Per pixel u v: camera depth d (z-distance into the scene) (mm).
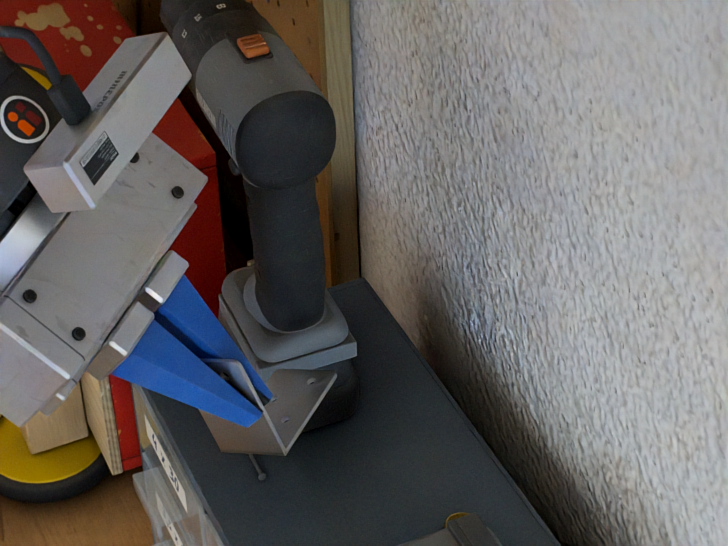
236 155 846
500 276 952
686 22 697
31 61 1214
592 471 910
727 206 708
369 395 978
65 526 1263
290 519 905
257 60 860
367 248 1152
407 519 903
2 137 741
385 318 1031
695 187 727
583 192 827
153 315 801
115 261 785
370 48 1041
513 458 1011
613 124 780
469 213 968
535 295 915
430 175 1008
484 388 1023
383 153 1072
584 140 811
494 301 970
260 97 837
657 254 775
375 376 991
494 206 933
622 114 769
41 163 693
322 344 922
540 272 900
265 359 917
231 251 1390
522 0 831
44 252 768
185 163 829
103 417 1209
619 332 833
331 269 1160
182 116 1154
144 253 795
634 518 877
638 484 861
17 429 1306
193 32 898
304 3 1057
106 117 706
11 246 773
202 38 890
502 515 903
